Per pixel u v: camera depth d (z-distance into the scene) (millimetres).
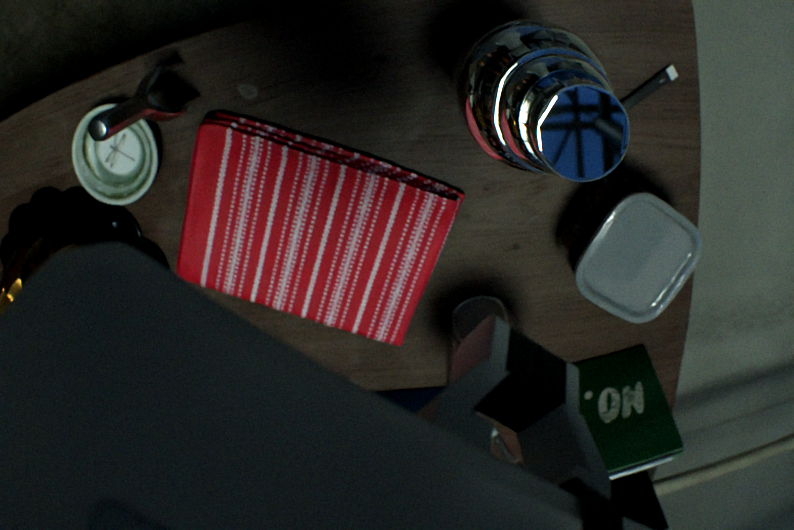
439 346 549
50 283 67
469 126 286
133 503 59
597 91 202
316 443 79
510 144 248
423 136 444
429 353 553
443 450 90
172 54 402
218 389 75
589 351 553
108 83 411
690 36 387
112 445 62
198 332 79
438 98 428
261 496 69
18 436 52
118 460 61
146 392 69
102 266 75
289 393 81
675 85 411
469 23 395
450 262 502
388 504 78
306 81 420
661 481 1160
